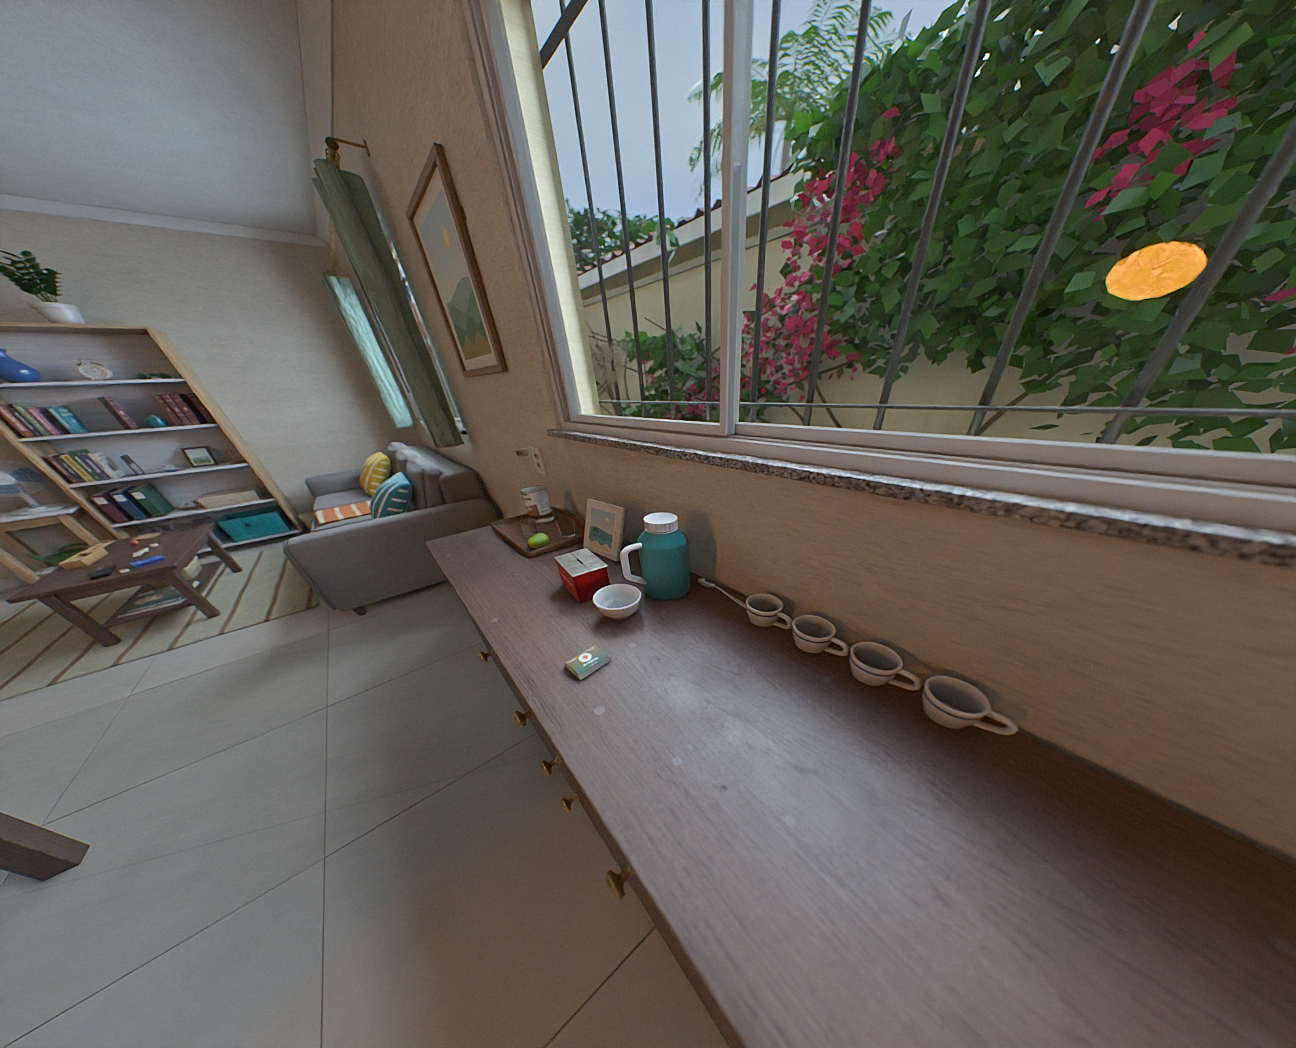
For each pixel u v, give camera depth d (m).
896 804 0.356
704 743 0.426
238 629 1.775
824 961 0.264
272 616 1.862
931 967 0.259
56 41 1.082
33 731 1.273
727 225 0.457
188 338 2.347
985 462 0.372
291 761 1.119
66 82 1.218
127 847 0.923
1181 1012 0.236
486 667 1.452
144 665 1.569
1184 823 0.330
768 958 0.267
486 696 1.316
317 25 1.053
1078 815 0.340
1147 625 0.315
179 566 1.821
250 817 0.974
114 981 0.708
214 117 1.402
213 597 2.080
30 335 2.013
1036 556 0.352
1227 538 0.253
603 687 0.511
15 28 1.039
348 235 1.308
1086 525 0.302
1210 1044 0.225
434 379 1.655
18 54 1.115
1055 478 0.328
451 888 0.814
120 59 1.148
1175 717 0.326
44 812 1.014
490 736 1.164
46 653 1.676
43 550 2.329
